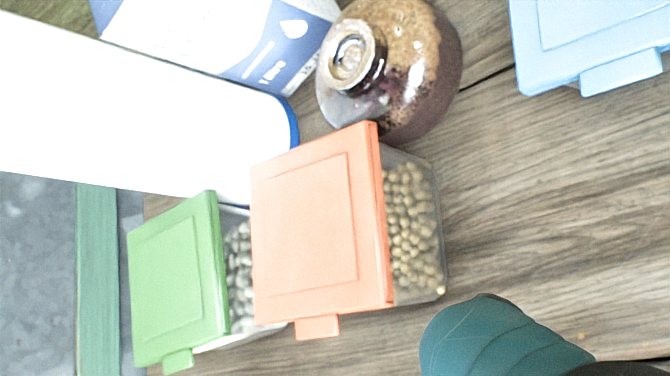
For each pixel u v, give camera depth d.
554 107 0.458
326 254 0.459
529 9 0.406
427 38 0.486
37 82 0.466
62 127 0.483
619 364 0.078
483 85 0.499
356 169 0.453
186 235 0.577
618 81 0.365
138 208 0.874
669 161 0.405
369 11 0.516
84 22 0.790
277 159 0.511
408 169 0.520
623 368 0.077
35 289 0.754
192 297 0.558
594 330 0.420
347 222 0.450
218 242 0.559
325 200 0.467
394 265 0.510
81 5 0.761
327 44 0.519
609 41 0.370
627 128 0.424
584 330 0.424
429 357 0.090
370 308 0.434
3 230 0.749
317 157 0.481
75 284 0.784
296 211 0.486
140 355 0.601
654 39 0.354
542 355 0.081
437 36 0.489
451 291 0.493
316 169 0.478
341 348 0.559
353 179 0.454
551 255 0.445
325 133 0.608
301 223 0.481
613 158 0.427
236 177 0.597
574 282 0.433
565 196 0.444
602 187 0.429
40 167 0.502
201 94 0.565
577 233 0.435
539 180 0.458
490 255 0.476
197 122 0.555
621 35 0.366
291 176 0.495
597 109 0.438
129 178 0.546
